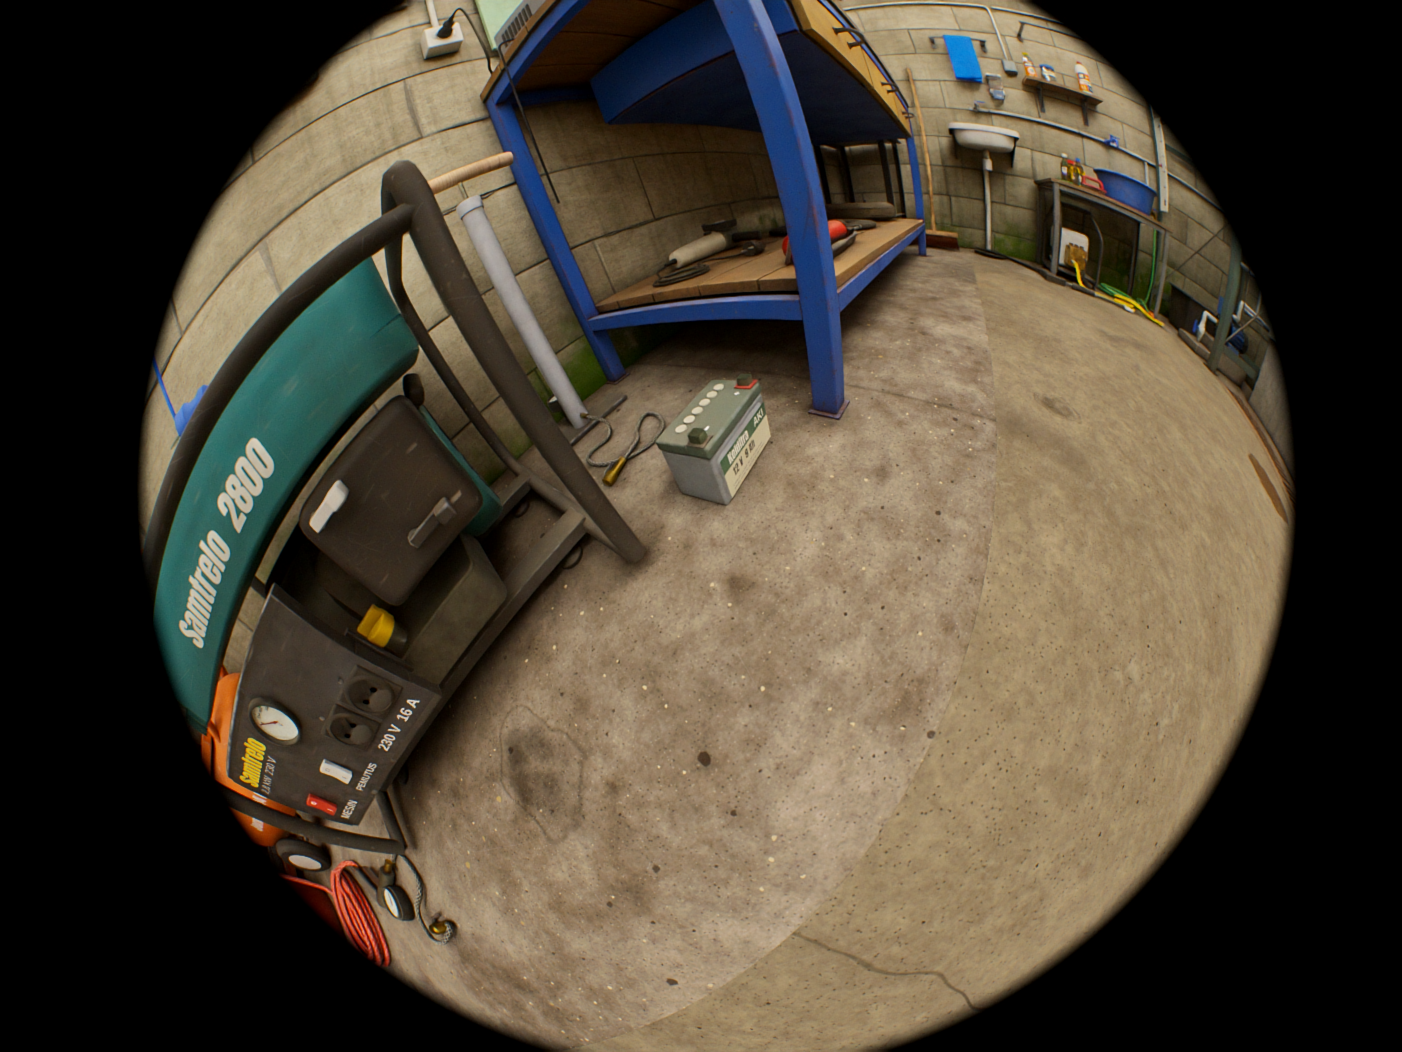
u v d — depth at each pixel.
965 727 0.169
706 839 0.166
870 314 0.710
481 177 0.337
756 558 0.344
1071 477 0.264
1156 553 0.140
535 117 0.325
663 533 0.403
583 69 0.255
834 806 0.165
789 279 0.382
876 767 0.177
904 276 0.924
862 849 0.131
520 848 0.157
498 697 0.290
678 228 0.778
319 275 0.055
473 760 0.231
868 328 0.654
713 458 0.353
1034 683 0.161
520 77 0.179
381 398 0.376
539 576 0.360
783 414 0.502
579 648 0.319
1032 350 0.457
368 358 0.126
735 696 0.252
